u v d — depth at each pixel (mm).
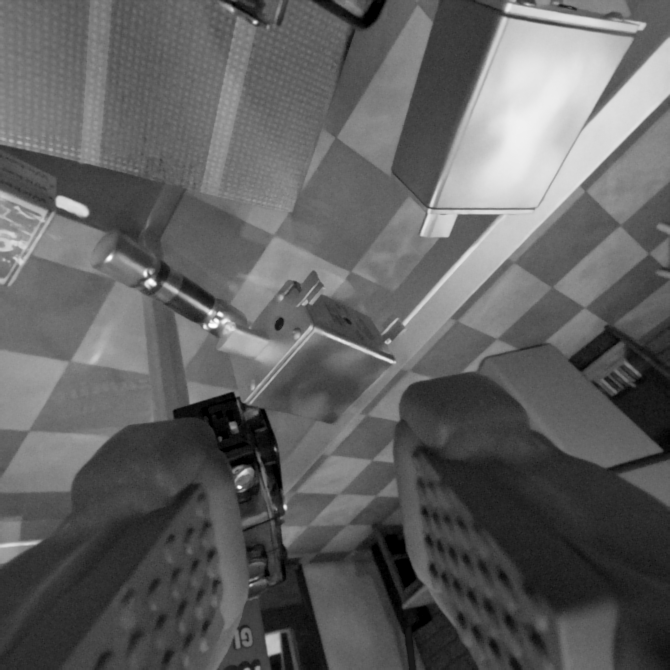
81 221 618
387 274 1525
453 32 127
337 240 1358
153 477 60
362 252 1423
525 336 2090
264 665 218
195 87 122
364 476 2474
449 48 128
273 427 1882
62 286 1168
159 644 52
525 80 125
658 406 2409
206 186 139
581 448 1762
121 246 135
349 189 1260
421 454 64
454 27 126
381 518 2939
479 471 57
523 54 120
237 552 70
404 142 150
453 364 2044
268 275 1355
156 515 59
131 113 121
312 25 123
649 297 2217
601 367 2278
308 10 121
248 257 1290
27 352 1260
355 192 1273
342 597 2963
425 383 69
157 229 657
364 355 178
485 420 61
